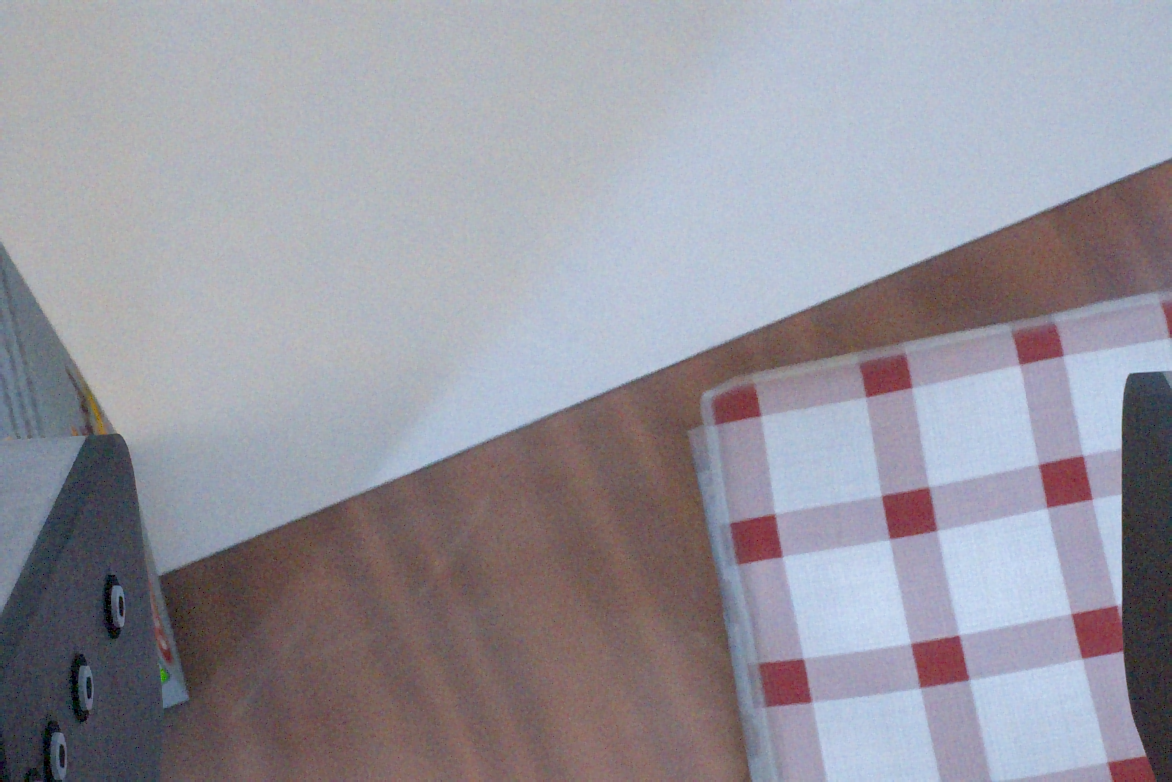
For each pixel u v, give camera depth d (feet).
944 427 2.112
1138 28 2.302
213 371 2.266
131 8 2.451
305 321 2.276
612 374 2.215
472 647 2.124
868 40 2.332
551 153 2.321
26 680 0.450
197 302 2.299
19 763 0.442
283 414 2.238
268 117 2.376
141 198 2.355
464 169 2.325
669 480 2.168
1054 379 2.118
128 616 0.536
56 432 1.935
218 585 2.177
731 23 2.358
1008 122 2.276
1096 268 2.205
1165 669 0.512
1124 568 0.553
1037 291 2.203
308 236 2.315
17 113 2.414
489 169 2.322
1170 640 0.505
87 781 0.491
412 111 2.360
